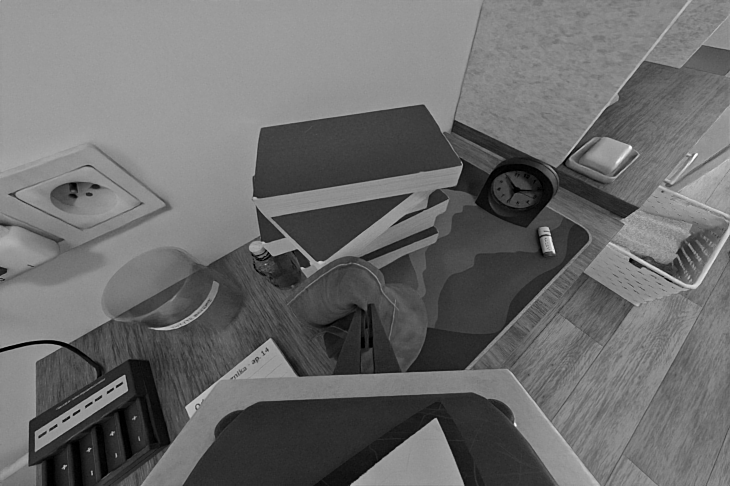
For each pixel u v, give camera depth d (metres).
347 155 0.218
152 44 0.188
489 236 0.368
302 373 0.276
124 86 0.193
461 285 0.325
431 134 0.230
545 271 0.331
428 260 0.350
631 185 0.389
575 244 0.353
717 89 0.540
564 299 1.137
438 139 0.226
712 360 0.968
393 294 0.188
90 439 0.240
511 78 0.392
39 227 0.211
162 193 0.263
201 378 0.279
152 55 0.192
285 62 0.253
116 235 0.262
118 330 0.316
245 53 0.227
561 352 1.011
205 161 0.268
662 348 1.001
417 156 0.213
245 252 0.376
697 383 0.928
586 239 0.357
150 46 0.188
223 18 0.203
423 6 0.308
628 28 0.272
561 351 1.014
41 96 0.172
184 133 0.239
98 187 0.232
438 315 0.304
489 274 0.333
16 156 0.183
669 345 1.006
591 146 0.444
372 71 0.324
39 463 0.226
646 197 0.374
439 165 0.205
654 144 0.444
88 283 0.277
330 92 0.306
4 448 0.358
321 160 0.216
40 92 0.170
